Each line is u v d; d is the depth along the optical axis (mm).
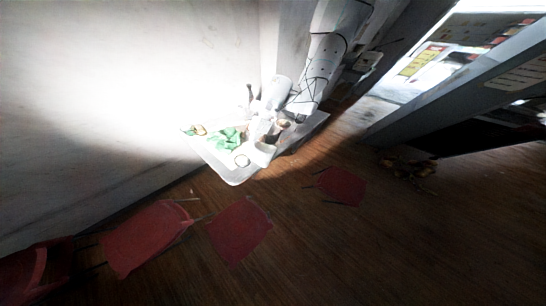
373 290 714
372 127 1679
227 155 591
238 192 1092
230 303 657
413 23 1734
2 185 413
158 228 561
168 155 807
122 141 558
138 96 477
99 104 423
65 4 273
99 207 748
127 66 401
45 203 538
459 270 792
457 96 795
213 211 973
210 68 577
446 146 1278
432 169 1260
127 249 506
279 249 826
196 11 412
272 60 679
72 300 641
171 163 883
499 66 633
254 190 1112
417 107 1008
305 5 538
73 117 405
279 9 481
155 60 434
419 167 1353
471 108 795
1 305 396
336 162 1392
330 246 850
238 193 1085
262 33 599
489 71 661
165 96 539
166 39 414
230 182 493
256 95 950
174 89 542
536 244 914
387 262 804
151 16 360
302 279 732
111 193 730
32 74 306
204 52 514
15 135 356
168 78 498
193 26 434
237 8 478
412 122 1056
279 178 1211
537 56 562
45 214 571
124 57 383
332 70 386
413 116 1021
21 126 352
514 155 1618
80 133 445
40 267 466
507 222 1016
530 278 781
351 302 679
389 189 1181
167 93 535
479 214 1052
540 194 1218
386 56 2139
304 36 671
